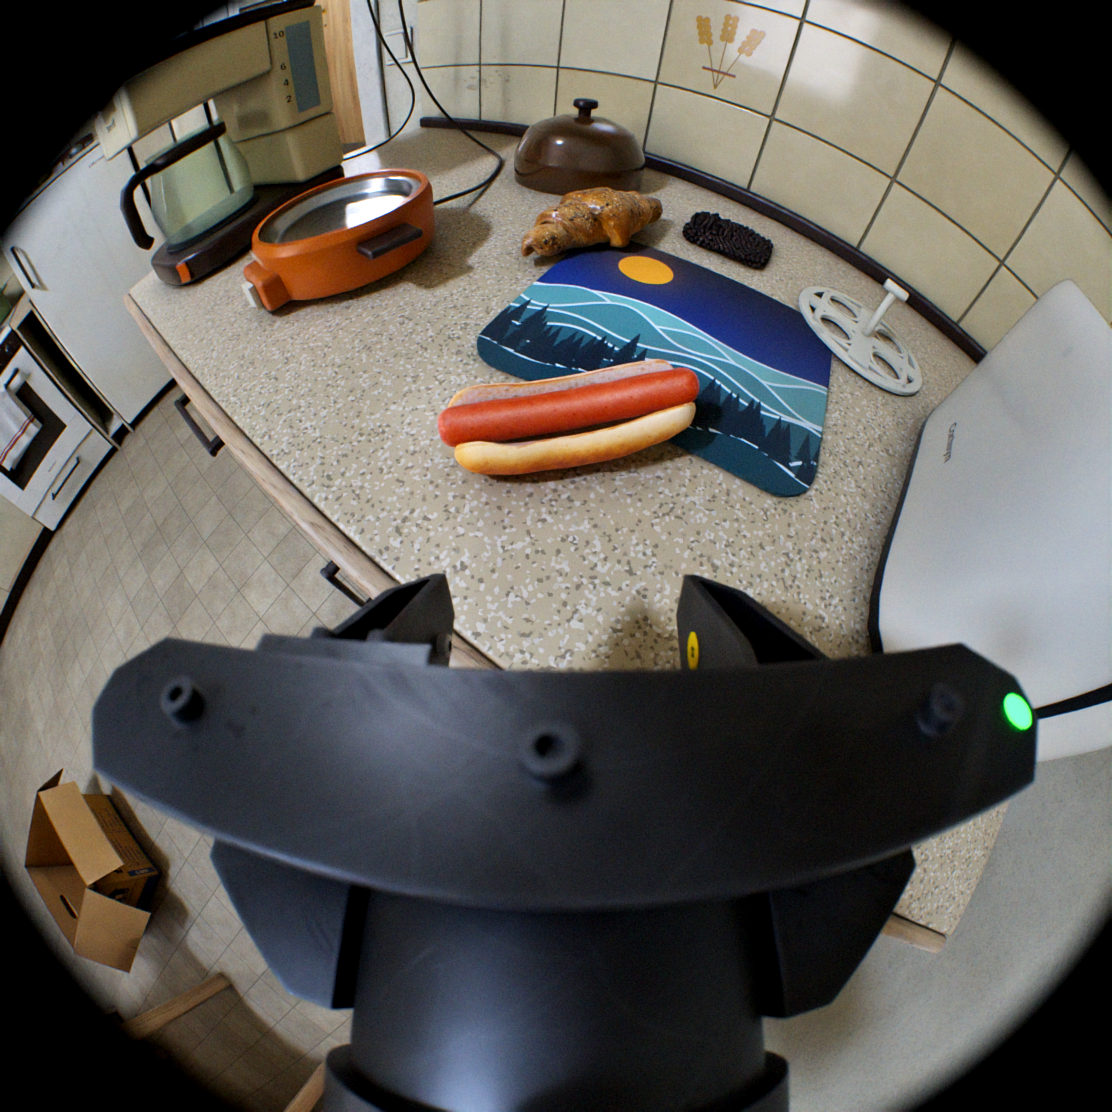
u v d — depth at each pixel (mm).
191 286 293
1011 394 133
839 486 236
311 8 110
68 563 966
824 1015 389
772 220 392
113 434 1166
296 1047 500
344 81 1630
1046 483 92
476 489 215
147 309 283
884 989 340
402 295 274
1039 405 105
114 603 950
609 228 283
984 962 216
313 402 231
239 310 270
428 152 426
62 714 757
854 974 426
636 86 323
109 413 1129
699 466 230
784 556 214
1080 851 191
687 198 386
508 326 258
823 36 148
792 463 233
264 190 316
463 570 199
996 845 371
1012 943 196
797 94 236
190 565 1034
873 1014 308
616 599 199
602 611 196
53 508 922
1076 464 76
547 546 206
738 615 95
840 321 299
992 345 310
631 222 284
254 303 243
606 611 196
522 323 260
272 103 198
